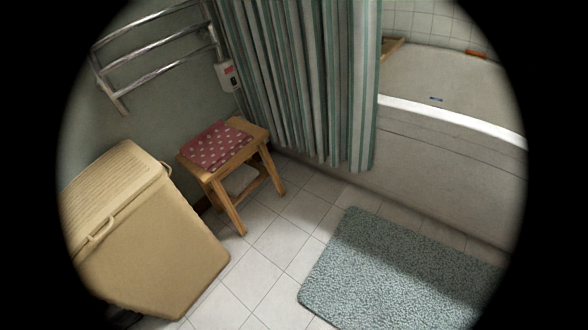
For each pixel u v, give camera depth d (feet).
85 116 1.891
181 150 2.629
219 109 3.248
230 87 2.833
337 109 2.514
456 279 2.311
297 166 4.167
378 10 1.653
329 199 3.508
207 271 2.669
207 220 3.608
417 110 2.130
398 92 4.149
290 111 3.031
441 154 2.232
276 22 2.152
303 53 2.324
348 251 2.829
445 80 3.460
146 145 2.566
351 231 3.020
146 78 1.998
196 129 3.065
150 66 2.250
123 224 1.546
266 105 3.333
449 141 2.089
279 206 3.572
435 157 2.306
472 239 2.627
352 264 2.701
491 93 3.039
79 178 1.789
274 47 2.467
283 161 4.334
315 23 1.938
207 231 2.451
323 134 2.944
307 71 2.512
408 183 2.822
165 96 2.531
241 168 3.334
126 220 1.562
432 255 2.577
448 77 3.397
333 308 2.381
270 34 2.347
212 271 2.771
